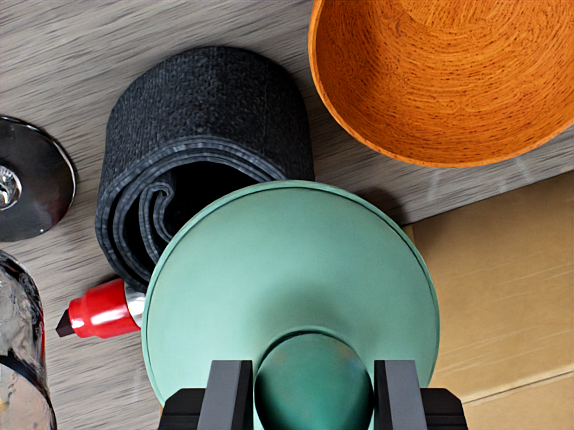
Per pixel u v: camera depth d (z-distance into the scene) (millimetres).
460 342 563
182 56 557
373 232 270
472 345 559
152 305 274
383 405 205
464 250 603
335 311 256
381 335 264
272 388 213
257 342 246
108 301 625
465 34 555
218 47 559
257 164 508
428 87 556
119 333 632
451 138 550
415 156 541
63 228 622
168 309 268
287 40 563
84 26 554
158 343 270
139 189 513
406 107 552
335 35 528
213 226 270
